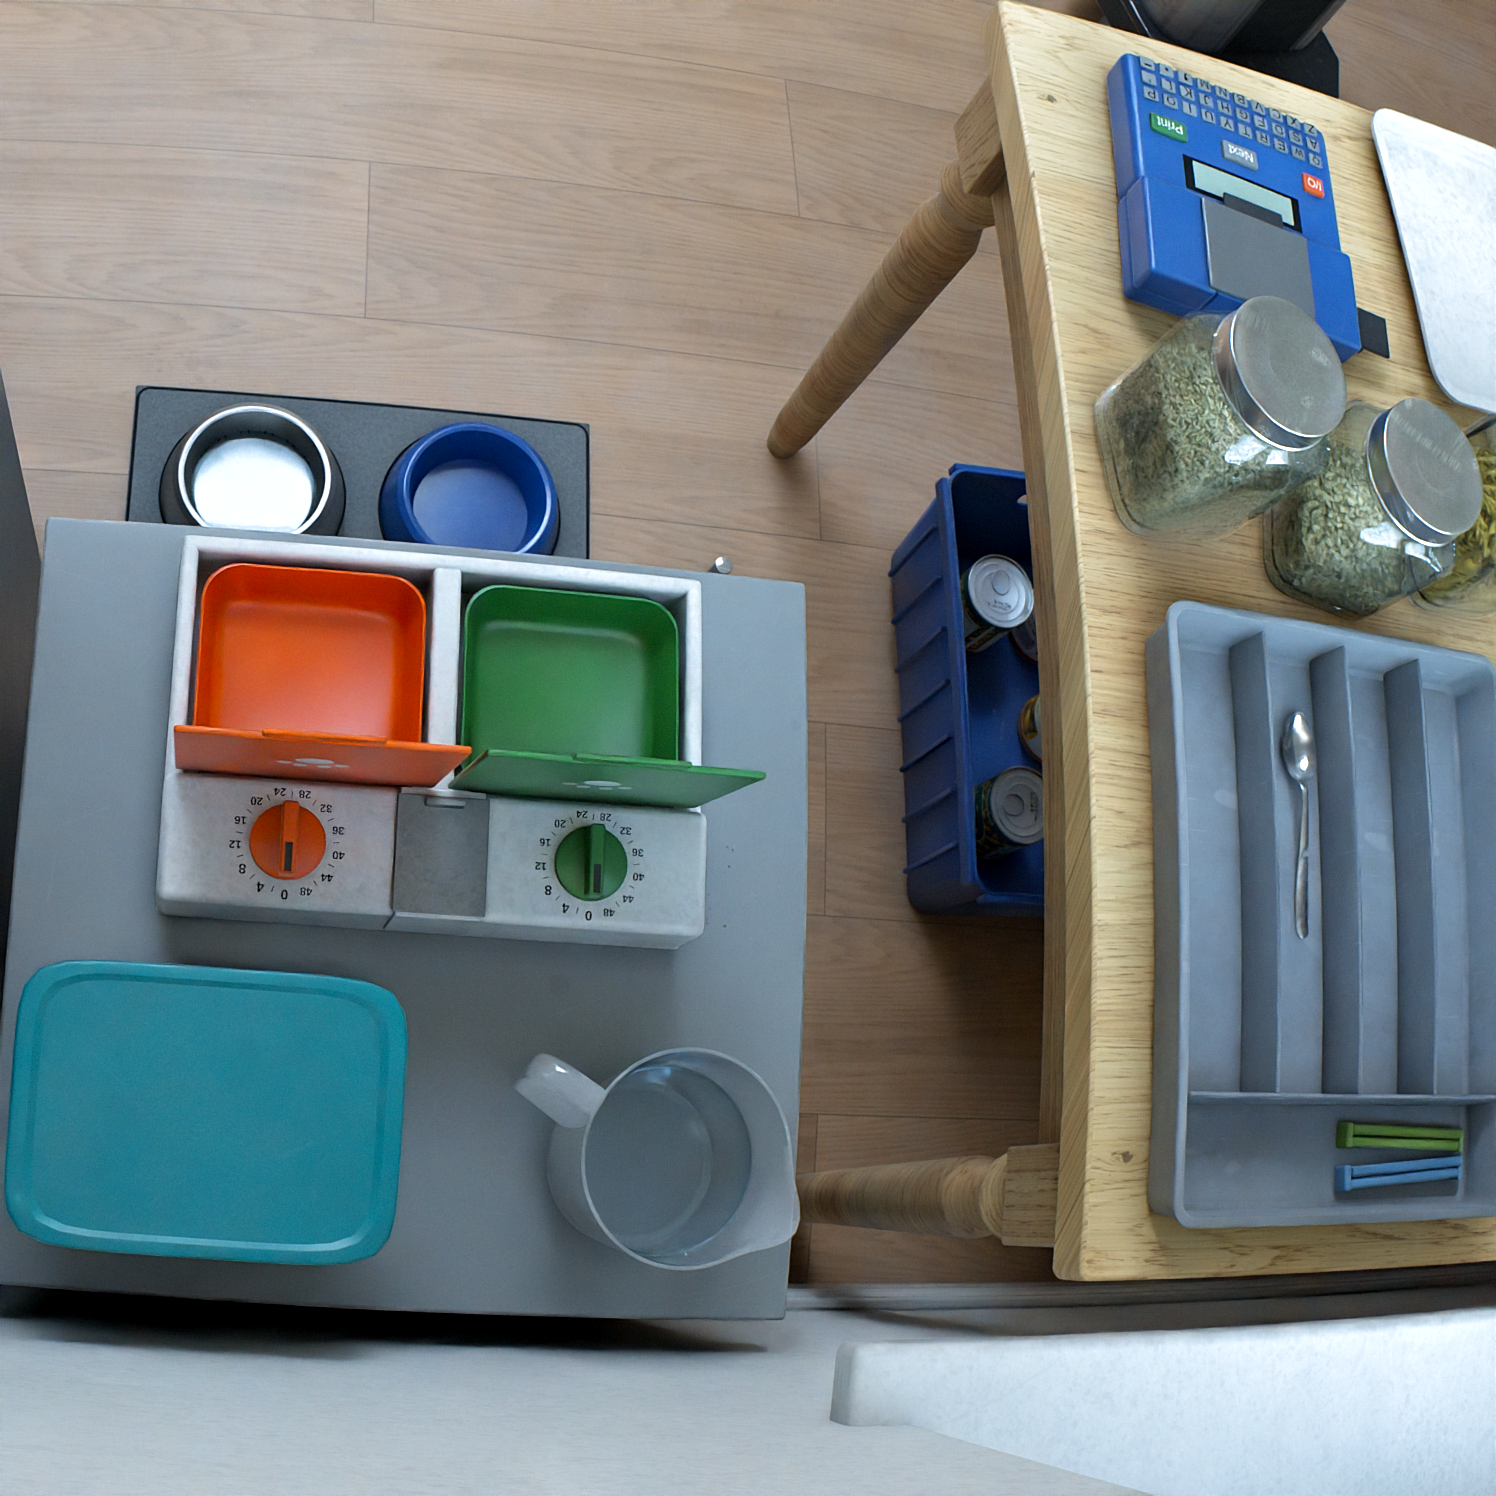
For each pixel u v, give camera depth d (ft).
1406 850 3.148
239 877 3.406
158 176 6.093
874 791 5.737
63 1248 3.514
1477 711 3.161
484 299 6.016
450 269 6.034
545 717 3.645
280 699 3.650
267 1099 3.064
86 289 6.019
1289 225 3.300
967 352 6.005
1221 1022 3.142
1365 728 3.242
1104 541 3.312
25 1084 3.061
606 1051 3.575
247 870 3.409
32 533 4.867
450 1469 1.933
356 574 3.578
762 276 6.043
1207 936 3.170
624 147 6.126
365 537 5.854
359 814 3.426
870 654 5.814
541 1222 3.521
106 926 3.617
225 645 3.668
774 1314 3.486
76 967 3.093
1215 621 3.150
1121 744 3.243
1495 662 3.280
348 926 3.588
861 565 5.865
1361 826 3.207
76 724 3.682
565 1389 2.811
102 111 6.140
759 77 6.190
